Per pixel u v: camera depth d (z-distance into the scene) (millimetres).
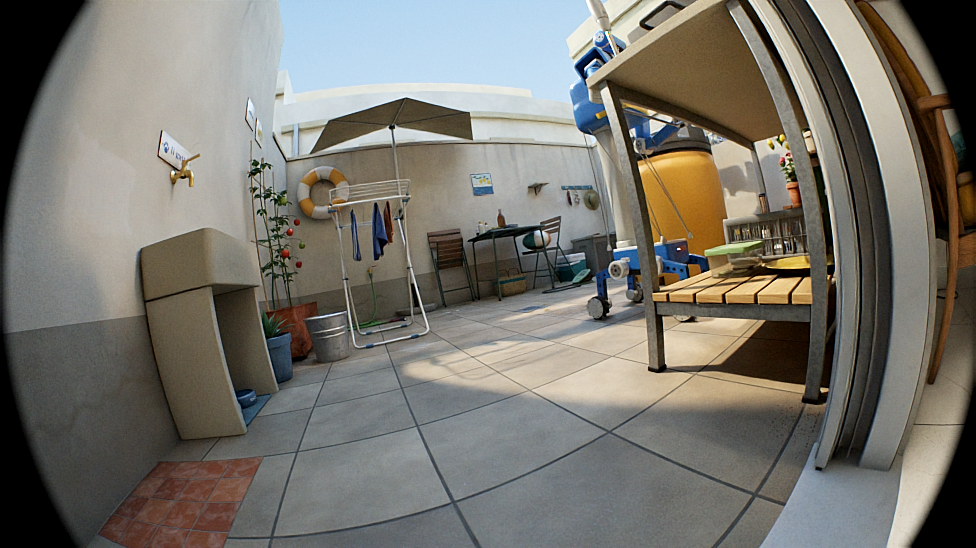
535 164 4249
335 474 514
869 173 158
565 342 1271
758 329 806
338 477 503
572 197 4486
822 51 154
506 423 682
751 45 328
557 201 4374
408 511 405
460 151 3813
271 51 1901
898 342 118
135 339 463
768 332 751
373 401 930
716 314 580
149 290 540
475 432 661
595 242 3972
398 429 717
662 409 573
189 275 614
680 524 267
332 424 765
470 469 517
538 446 560
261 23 1442
